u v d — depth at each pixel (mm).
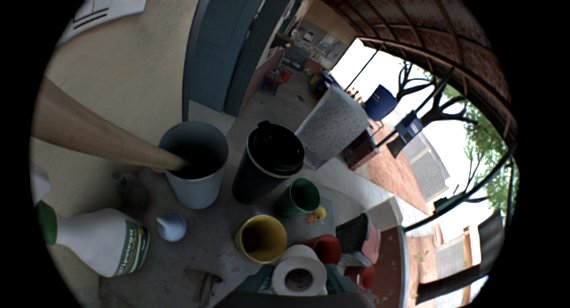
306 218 342
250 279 73
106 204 117
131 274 97
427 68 1141
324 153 1450
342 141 1274
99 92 65
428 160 5039
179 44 175
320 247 263
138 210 178
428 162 5011
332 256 226
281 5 665
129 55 85
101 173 104
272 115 1949
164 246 171
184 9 115
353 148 2102
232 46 950
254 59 1069
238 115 1647
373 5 1090
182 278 151
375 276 833
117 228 80
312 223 340
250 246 244
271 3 651
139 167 219
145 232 150
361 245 713
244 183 224
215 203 270
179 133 188
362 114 1098
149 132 224
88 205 70
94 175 88
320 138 1367
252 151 177
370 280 801
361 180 2055
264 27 833
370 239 748
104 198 112
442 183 3739
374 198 1957
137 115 166
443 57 537
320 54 3990
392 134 1453
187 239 202
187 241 199
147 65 133
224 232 243
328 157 1456
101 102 75
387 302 504
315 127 1321
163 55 155
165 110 254
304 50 3733
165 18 98
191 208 240
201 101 1438
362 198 1795
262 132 187
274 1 641
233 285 184
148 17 69
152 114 211
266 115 1887
